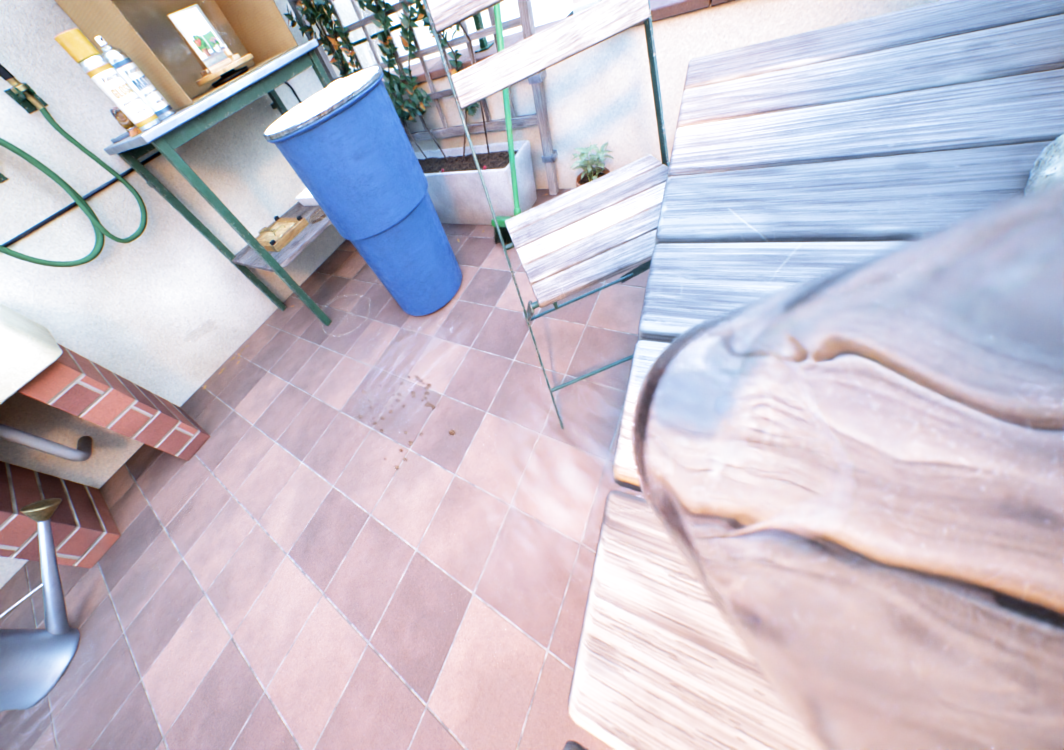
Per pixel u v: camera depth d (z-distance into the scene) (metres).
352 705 0.703
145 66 1.088
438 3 0.561
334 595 0.846
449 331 1.299
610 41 1.161
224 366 1.654
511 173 1.311
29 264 1.142
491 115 1.568
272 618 0.860
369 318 1.518
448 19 0.570
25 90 1.037
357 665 0.744
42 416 1.228
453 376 1.158
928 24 0.206
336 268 1.907
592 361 1.020
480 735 0.619
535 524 0.801
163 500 1.233
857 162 0.157
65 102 1.141
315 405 1.284
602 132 1.389
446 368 1.189
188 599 0.965
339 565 0.889
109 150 1.182
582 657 0.086
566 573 0.725
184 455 1.303
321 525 0.974
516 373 1.082
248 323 1.736
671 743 0.073
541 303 0.547
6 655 0.866
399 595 0.800
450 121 1.696
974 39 0.184
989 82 0.161
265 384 1.462
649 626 0.085
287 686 0.760
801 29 0.941
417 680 0.694
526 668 0.654
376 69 0.989
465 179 1.513
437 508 0.899
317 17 1.482
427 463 0.987
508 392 1.048
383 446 1.072
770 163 0.178
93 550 1.139
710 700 0.075
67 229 1.195
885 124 0.166
